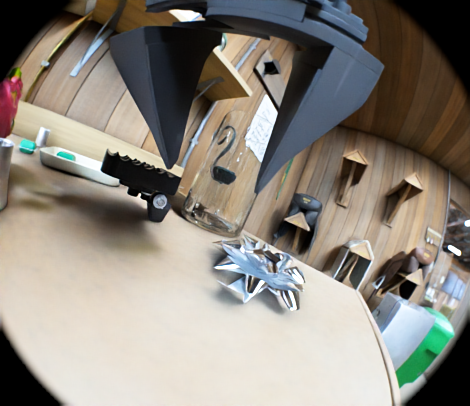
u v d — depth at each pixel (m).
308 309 0.111
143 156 0.437
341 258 1.066
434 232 0.676
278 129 0.068
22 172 0.056
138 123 0.396
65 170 0.136
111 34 0.162
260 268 0.125
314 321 0.093
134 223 0.137
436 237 0.645
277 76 0.751
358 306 0.139
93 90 0.238
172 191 0.144
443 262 1.806
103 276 0.058
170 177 0.138
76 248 0.059
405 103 0.589
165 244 0.131
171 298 0.072
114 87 0.282
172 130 0.074
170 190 0.142
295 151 0.059
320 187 1.633
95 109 0.273
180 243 0.148
